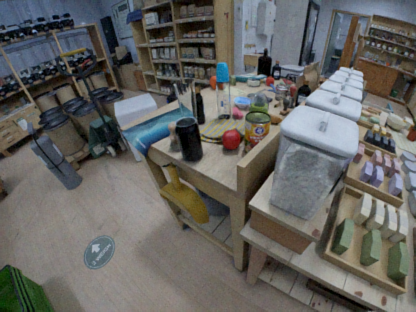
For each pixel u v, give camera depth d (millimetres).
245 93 904
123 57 3266
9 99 1843
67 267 946
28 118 1981
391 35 3360
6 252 907
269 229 403
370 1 3134
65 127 1477
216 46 1994
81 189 1476
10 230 1050
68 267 948
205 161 487
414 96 3401
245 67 2469
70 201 1361
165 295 927
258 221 407
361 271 338
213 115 696
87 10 2723
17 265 863
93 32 2653
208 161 487
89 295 851
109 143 1712
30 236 1052
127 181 1581
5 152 1963
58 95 2496
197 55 2363
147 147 546
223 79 548
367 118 1003
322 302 693
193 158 469
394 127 919
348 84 452
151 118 680
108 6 2785
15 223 1109
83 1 2538
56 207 1296
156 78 3045
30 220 1159
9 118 1698
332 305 691
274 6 2094
